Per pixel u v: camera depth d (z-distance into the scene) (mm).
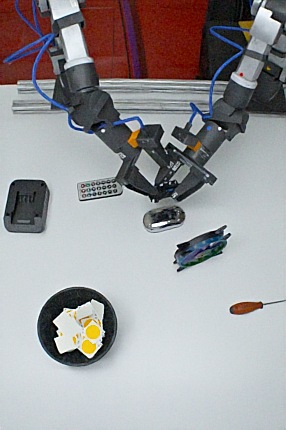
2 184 1066
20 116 1165
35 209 984
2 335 895
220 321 907
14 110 1160
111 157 1098
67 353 831
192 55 2425
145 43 2473
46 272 961
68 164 1090
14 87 1216
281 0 735
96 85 767
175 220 993
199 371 860
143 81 1178
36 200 994
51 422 813
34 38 2515
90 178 1071
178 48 2452
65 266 967
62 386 847
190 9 2627
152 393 841
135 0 2674
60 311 872
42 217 981
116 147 818
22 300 931
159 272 959
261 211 1025
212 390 841
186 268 963
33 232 989
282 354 871
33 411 823
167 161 915
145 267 965
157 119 1153
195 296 933
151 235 1000
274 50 941
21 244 992
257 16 756
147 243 991
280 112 1119
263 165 1085
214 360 869
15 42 2504
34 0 793
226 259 971
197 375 856
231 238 994
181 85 1170
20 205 1006
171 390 843
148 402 832
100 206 1035
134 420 816
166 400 834
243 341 886
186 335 895
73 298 870
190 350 880
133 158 841
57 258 976
